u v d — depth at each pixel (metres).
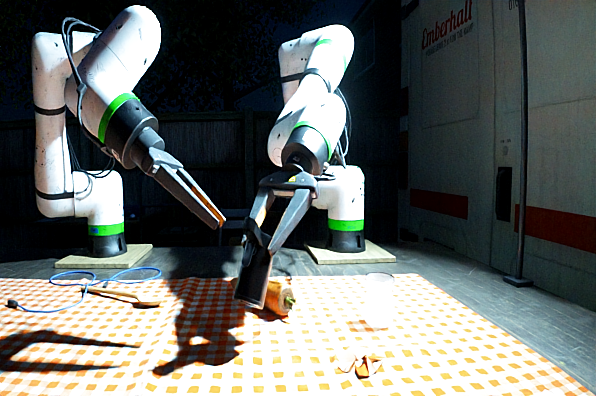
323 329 0.687
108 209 1.206
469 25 1.642
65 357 0.584
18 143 3.835
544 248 1.204
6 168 3.852
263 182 0.729
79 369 0.550
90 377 0.529
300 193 0.654
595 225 0.955
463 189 1.756
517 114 1.343
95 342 0.642
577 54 0.999
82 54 0.954
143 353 0.606
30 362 0.560
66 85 0.630
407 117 2.377
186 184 0.662
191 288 0.920
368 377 0.521
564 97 1.083
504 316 0.691
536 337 0.588
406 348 0.587
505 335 0.609
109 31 0.639
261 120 3.885
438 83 1.971
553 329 0.606
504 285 0.871
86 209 1.178
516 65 1.331
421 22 2.135
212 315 0.763
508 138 1.405
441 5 1.889
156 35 0.671
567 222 1.088
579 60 0.993
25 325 0.698
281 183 0.698
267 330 0.687
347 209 1.204
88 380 0.521
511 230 1.396
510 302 0.759
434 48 1.996
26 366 0.547
